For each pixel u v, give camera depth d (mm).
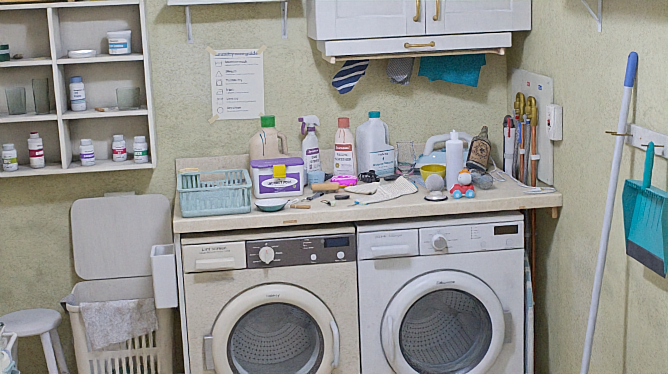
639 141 2784
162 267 3376
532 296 3579
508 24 3647
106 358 3662
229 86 3878
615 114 2974
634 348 2950
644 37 2745
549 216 3619
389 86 3963
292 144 3960
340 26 3570
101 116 3664
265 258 3369
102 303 3599
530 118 3601
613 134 2815
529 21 3655
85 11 3748
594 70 3112
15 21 3722
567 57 3335
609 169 3046
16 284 3933
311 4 3662
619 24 2903
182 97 3866
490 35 3643
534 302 3608
